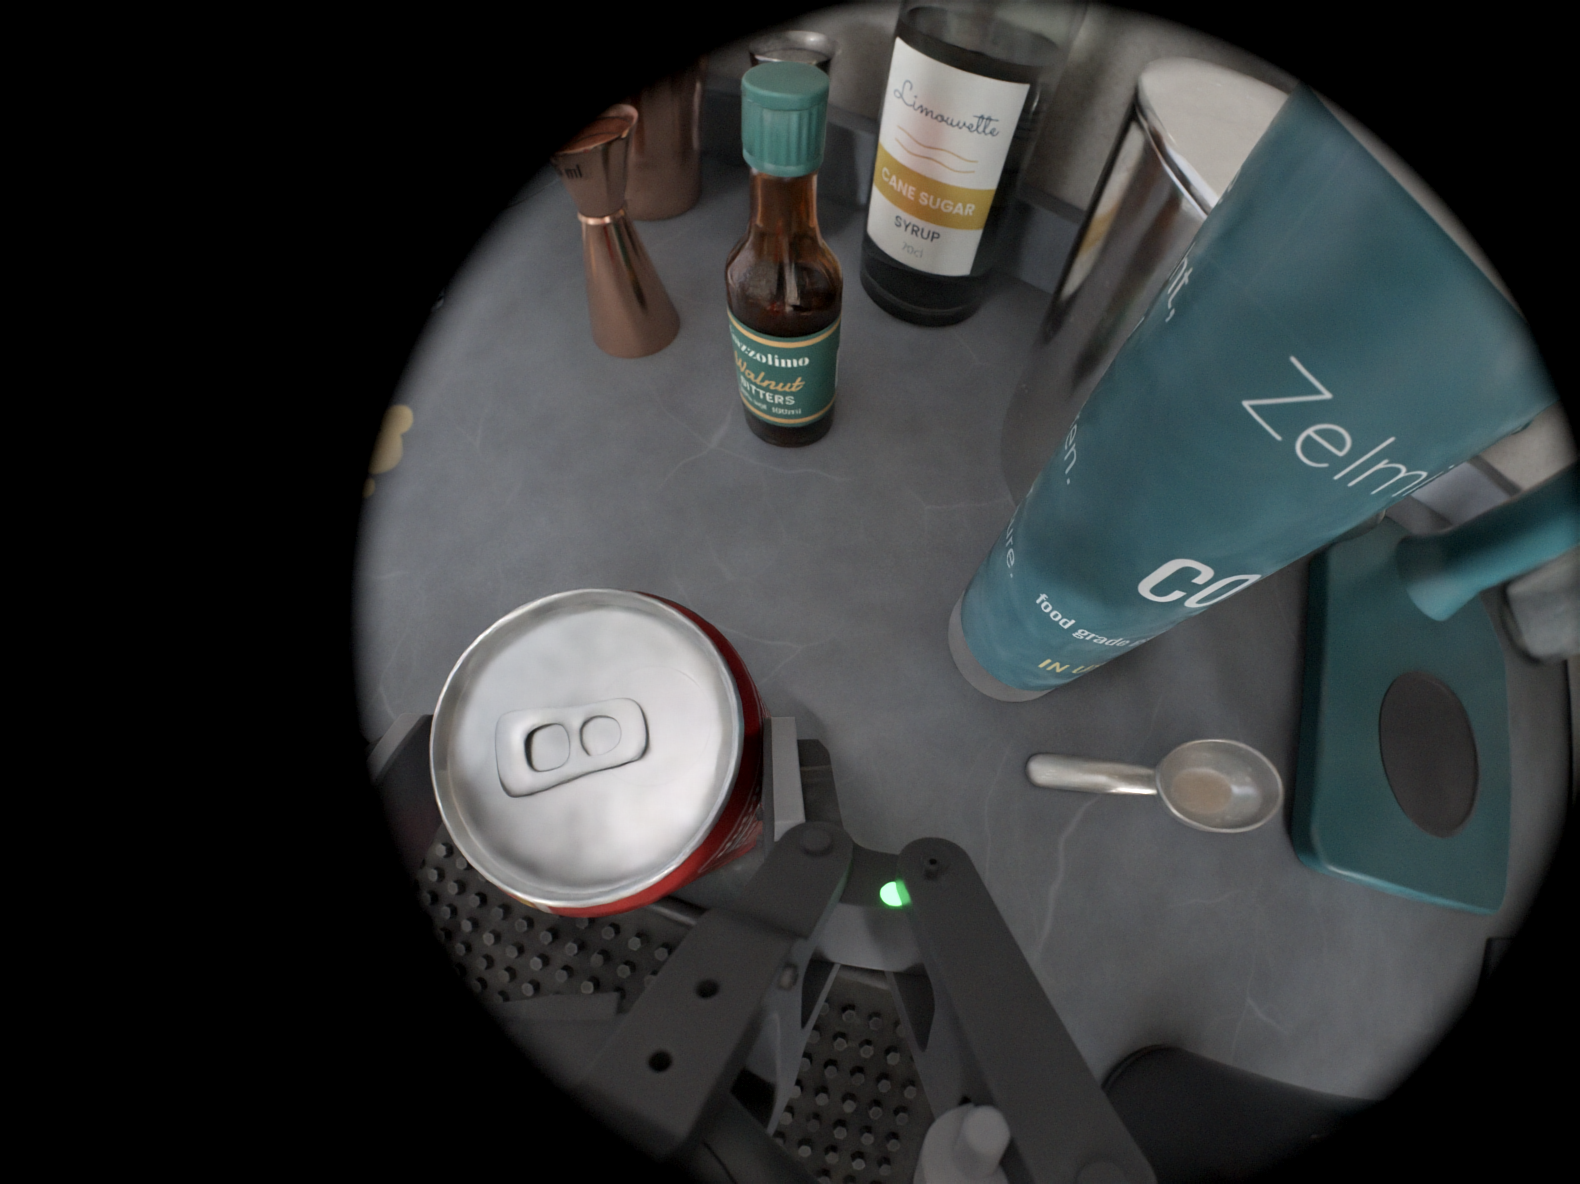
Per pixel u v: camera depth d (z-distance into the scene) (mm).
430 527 200
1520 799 323
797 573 239
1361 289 58
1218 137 128
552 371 237
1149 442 97
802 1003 78
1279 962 240
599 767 97
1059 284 207
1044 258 322
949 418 288
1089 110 257
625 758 99
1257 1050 223
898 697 234
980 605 194
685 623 108
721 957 58
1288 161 60
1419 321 56
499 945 161
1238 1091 154
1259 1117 135
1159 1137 154
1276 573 317
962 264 268
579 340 246
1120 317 167
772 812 90
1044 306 338
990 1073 56
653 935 178
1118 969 221
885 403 281
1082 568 131
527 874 89
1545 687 371
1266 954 240
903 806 220
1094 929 224
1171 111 131
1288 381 72
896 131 212
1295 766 277
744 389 227
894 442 274
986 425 293
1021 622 170
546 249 257
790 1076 71
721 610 225
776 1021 61
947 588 256
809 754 114
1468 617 324
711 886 192
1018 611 168
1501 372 55
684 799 101
